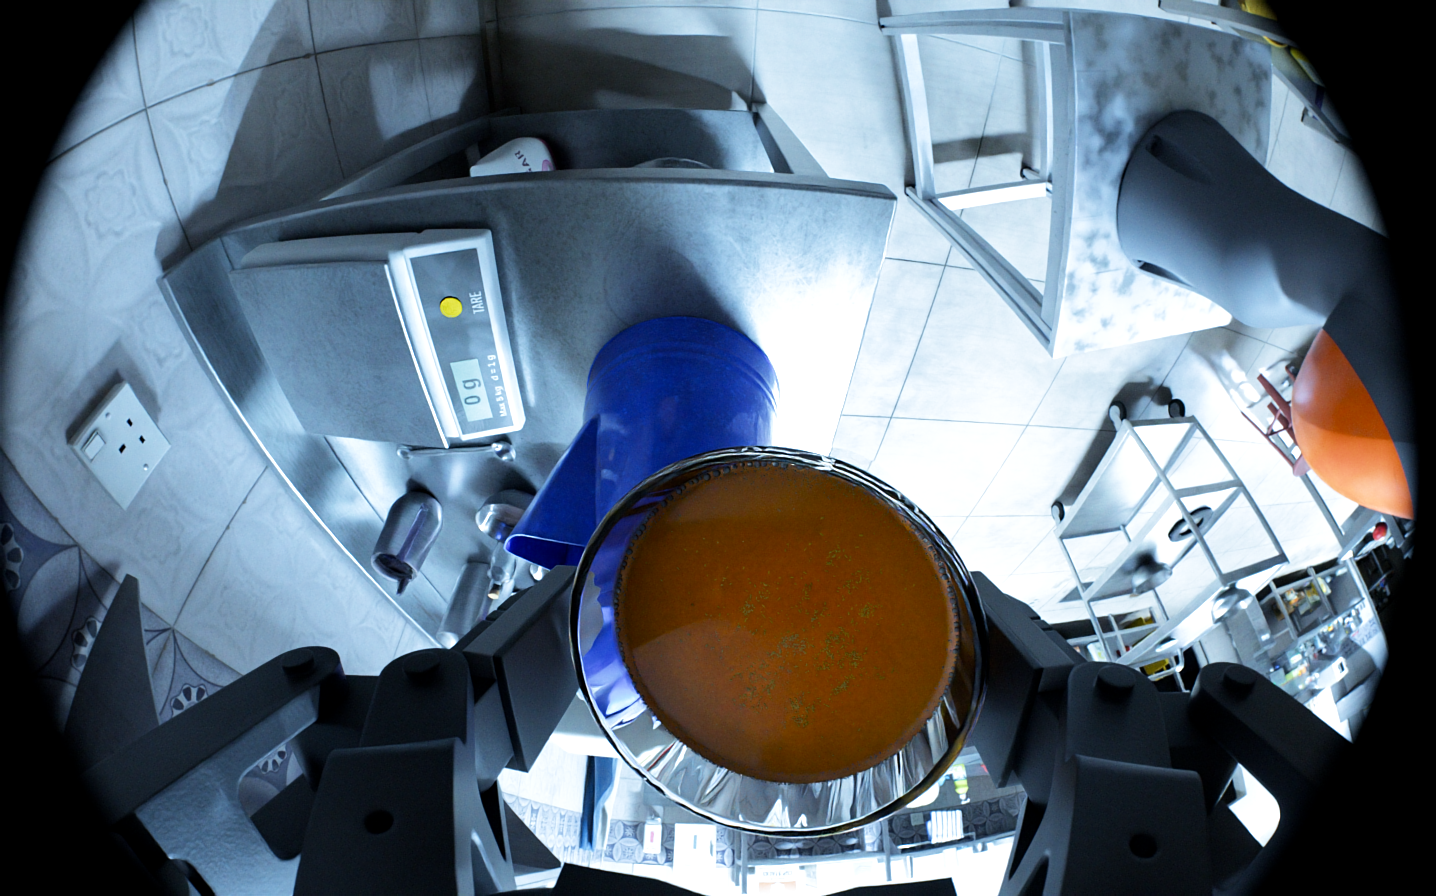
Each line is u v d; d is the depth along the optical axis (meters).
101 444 0.221
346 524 0.599
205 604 0.361
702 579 0.087
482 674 0.060
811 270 0.389
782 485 0.081
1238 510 2.126
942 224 0.907
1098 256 0.478
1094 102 0.349
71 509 0.196
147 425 0.279
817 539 0.079
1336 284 0.186
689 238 0.372
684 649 0.088
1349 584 2.891
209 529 0.379
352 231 0.355
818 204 0.347
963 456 1.804
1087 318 0.543
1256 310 0.293
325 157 0.503
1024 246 1.173
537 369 0.471
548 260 0.386
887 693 0.075
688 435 0.339
